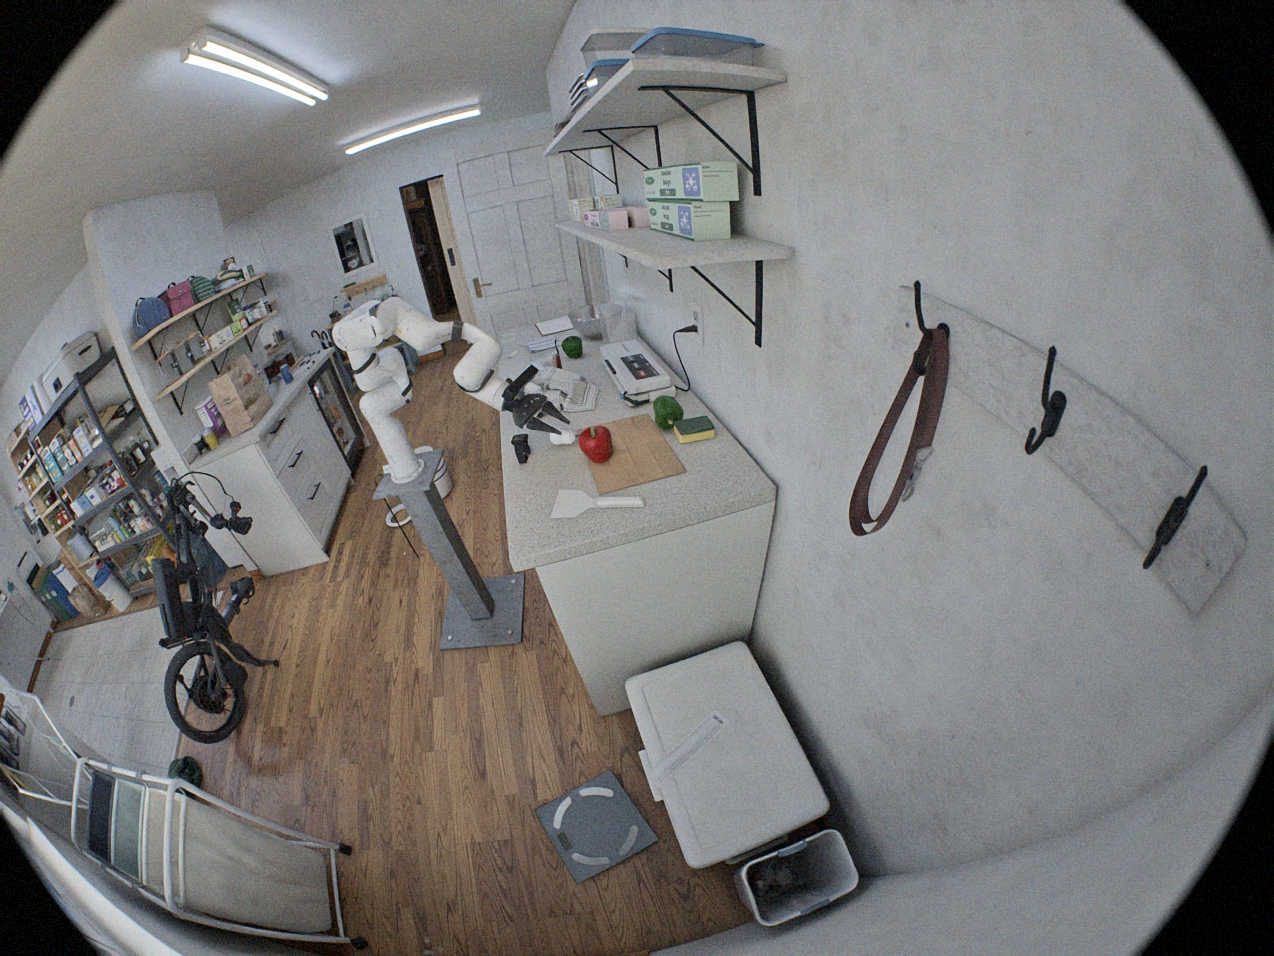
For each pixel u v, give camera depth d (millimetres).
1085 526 254
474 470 2741
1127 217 115
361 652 1705
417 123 2435
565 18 1208
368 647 1727
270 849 650
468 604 1735
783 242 656
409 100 1895
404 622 1834
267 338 3811
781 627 1101
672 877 948
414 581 2035
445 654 1688
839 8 262
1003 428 350
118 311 965
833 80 363
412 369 4351
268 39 509
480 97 2327
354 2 568
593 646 1117
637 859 1009
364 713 1458
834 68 347
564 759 1309
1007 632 373
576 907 887
